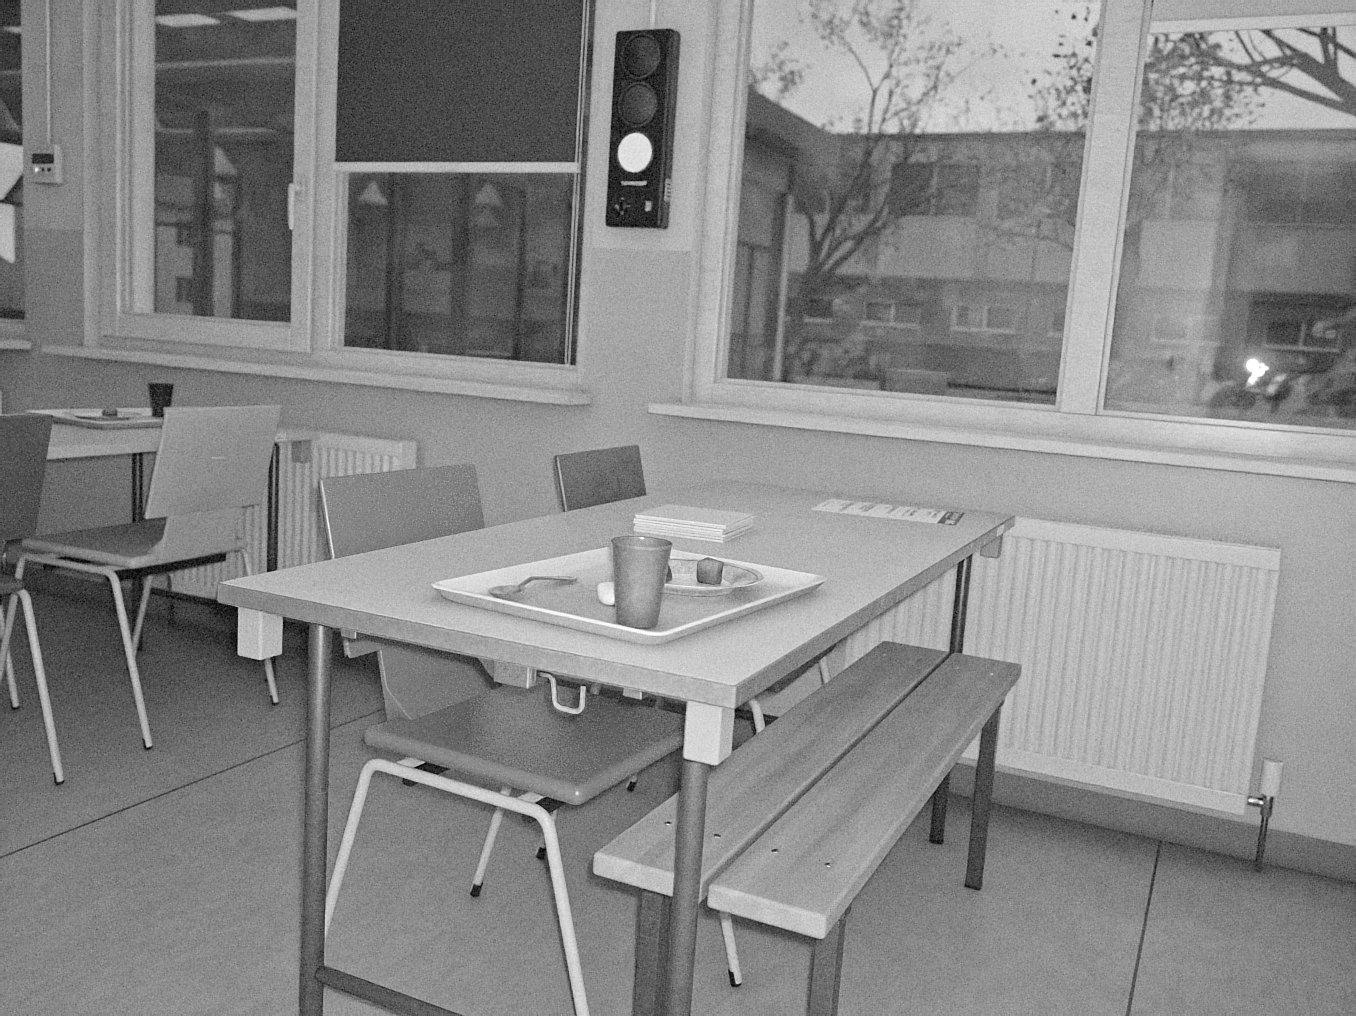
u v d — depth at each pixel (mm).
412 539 1974
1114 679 2684
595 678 1259
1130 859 2648
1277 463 2464
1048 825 2810
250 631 1486
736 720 3205
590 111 3299
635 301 3213
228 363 3681
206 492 3005
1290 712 2628
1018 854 2635
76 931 2055
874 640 2920
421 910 2208
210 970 1963
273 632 1499
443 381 3434
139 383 4050
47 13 4033
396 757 2964
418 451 3576
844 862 1480
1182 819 2741
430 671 1977
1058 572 2717
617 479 2589
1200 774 2626
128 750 2892
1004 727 2802
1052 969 2148
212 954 2011
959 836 2712
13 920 2077
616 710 1981
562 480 2372
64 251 4140
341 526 1838
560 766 1712
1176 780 2654
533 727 1870
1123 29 2685
